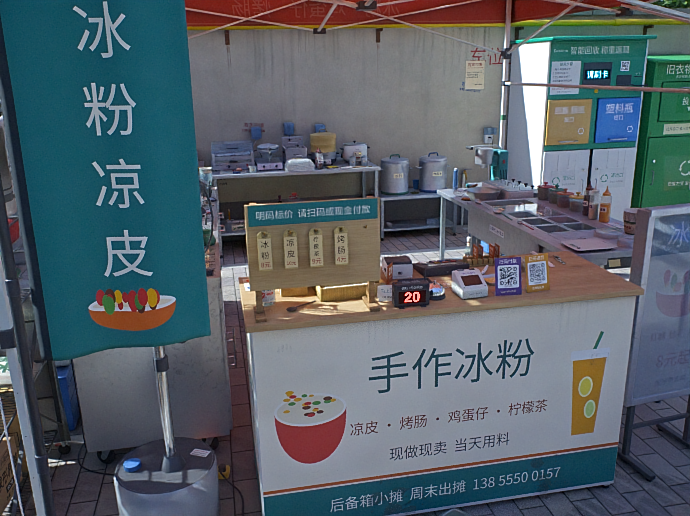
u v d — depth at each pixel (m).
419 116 6.759
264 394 2.255
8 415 2.587
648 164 6.555
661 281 2.634
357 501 2.461
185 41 1.459
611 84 6.201
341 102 6.558
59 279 1.481
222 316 2.786
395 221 6.929
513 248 3.626
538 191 4.233
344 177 6.787
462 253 6.123
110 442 2.848
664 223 2.557
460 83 6.745
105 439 2.839
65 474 2.883
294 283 2.207
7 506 2.678
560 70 6.059
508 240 3.681
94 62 1.412
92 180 1.477
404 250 6.267
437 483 2.511
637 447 2.987
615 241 3.215
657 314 2.676
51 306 1.491
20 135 1.379
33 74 1.355
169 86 1.470
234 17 4.459
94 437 2.826
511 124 6.845
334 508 2.449
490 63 6.746
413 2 4.701
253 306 2.294
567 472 2.623
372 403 2.351
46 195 1.424
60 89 1.394
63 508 2.657
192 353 2.805
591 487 2.714
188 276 1.603
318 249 2.163
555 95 6.120
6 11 1.309
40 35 1.346
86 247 1.504
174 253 1.567
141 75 1.426
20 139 1.381
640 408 3.322
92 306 1.544
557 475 2.617
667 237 2.581
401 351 2.313
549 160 6.282
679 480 2.746
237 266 5.869
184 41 1.458
